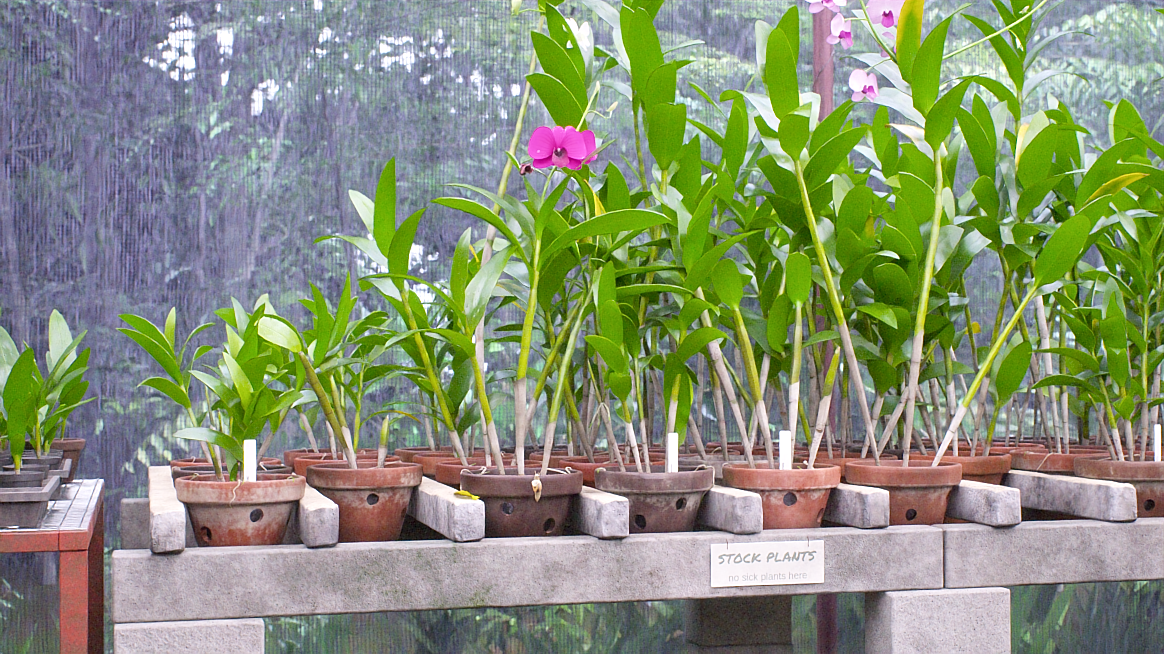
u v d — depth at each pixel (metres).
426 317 2.927
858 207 2.667
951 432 2.605
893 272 2.716
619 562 2.361
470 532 2.316
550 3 2.712
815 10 2.608
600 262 2.524
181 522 2.202
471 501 2.322
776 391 3.025
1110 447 2.681
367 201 2.711
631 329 2.522
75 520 2.306
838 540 2.444
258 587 2.237
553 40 2.637
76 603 2.177
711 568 2.392
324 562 2.259
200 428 2.357
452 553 2.303
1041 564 2.525
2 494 2.170
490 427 2.424
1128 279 3.256
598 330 2.519
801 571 2.425
